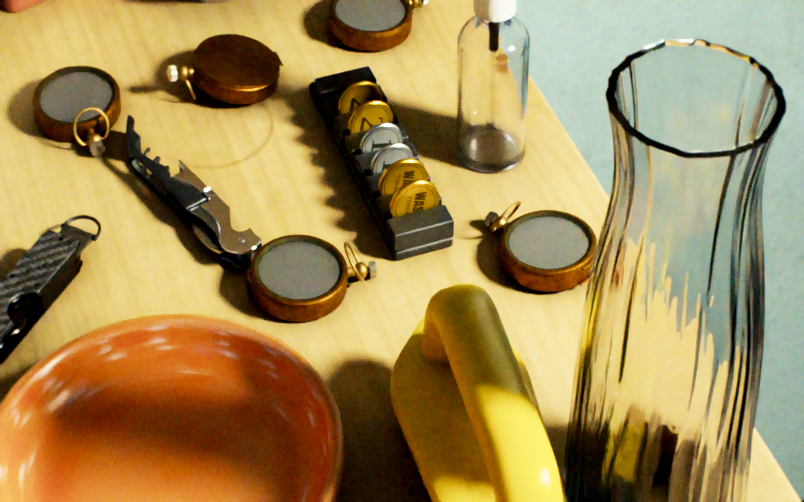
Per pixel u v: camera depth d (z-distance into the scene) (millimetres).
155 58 1096
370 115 1019
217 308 950
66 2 1137
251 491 854
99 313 949
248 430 880
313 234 989
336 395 908
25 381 875
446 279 964
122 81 1081
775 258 1721
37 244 961
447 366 869
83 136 1040
